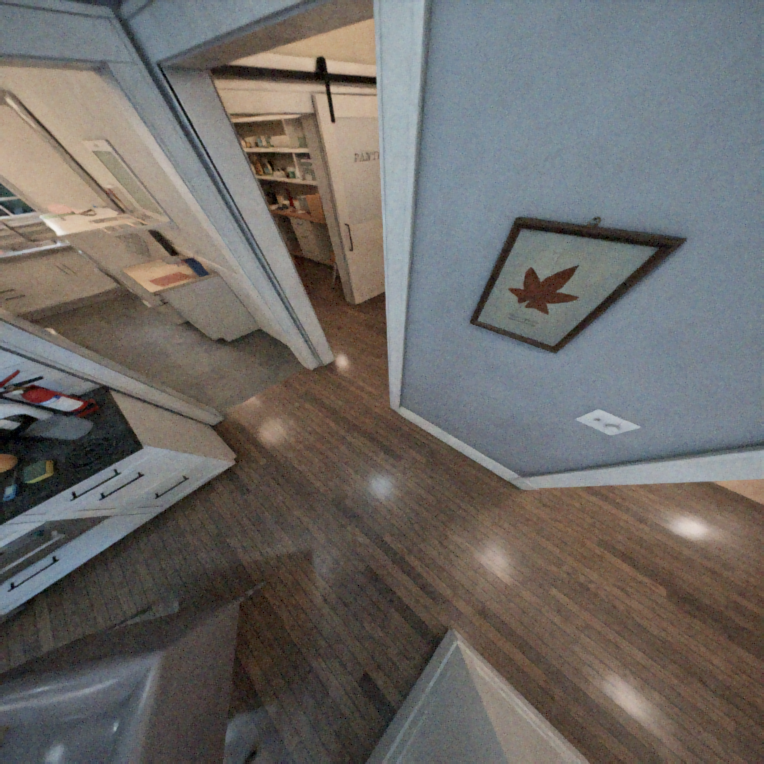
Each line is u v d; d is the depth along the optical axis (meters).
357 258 2.777
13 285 2.979
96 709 0.686
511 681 1.058
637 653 1.102
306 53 1.469
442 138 0.458
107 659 0.729
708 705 1.000
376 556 1.380
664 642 1.123
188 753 0.698
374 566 1.349
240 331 2.857
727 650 1.101
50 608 1.267
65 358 1.088
